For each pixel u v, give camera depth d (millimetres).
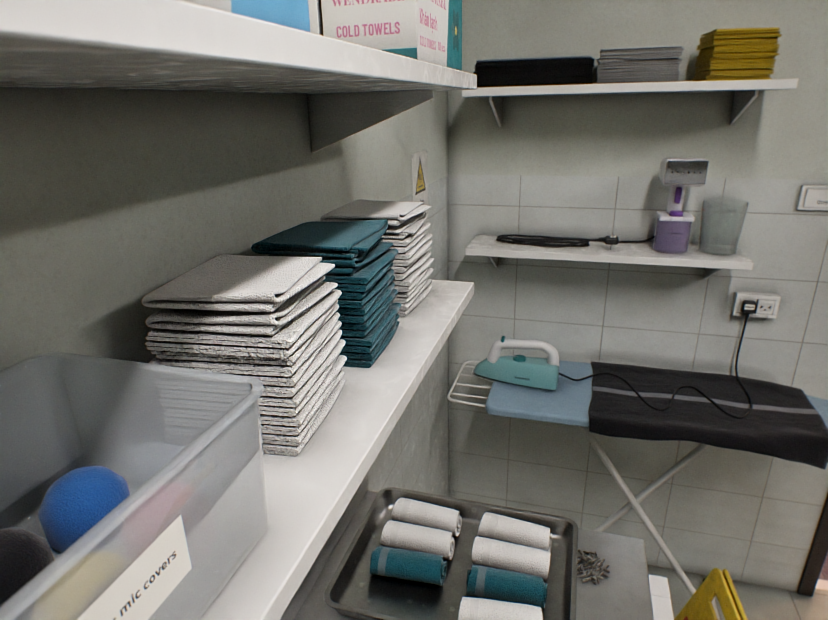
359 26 585
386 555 979
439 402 1951
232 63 277
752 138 1523
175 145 586
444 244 1831
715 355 1764
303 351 494
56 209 457
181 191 601
